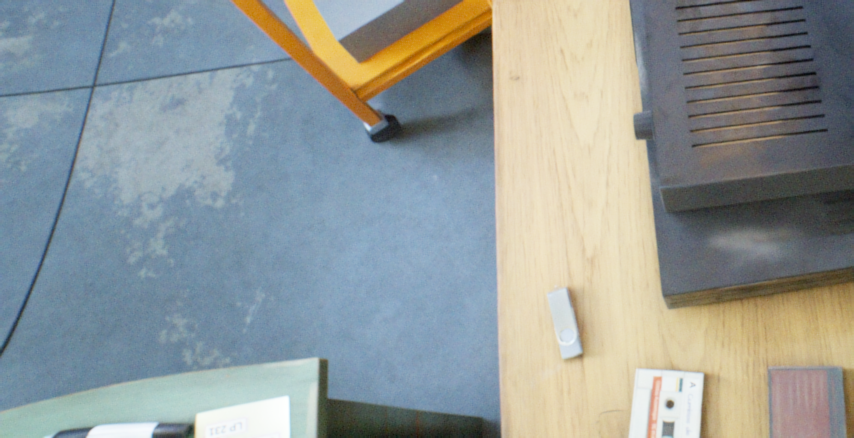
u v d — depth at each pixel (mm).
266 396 772
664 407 694
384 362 1483
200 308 1518
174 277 1544
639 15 783
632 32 804
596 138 815
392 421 1029
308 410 768
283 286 1542
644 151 809
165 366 1468
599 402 703
